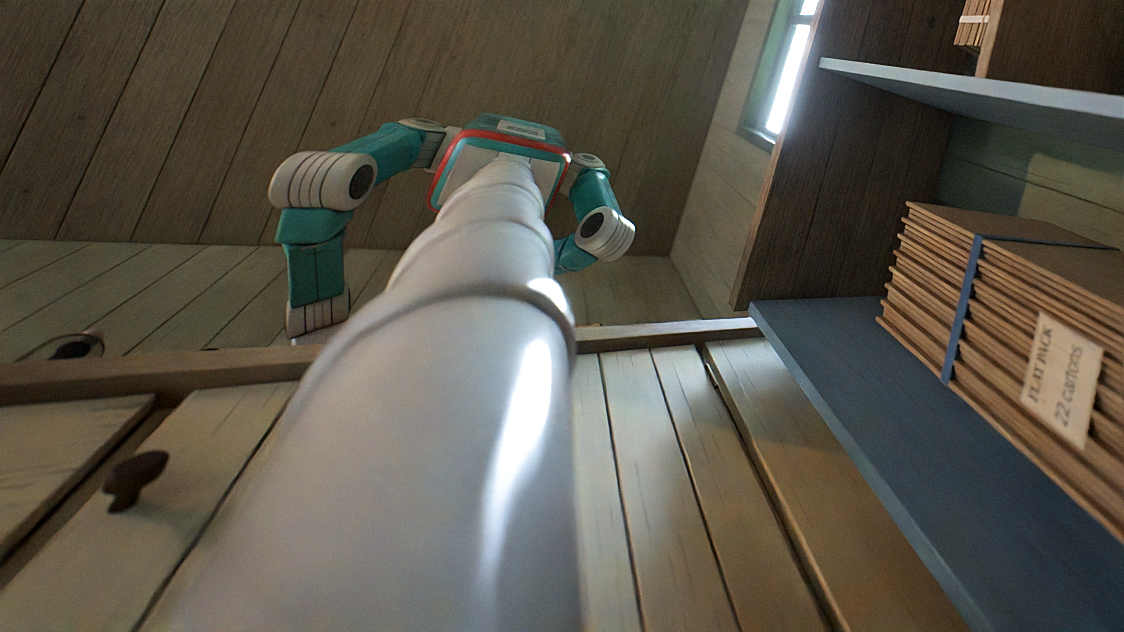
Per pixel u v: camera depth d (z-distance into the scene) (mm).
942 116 1090
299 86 1559
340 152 617
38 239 1289
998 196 966
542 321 316
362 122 1658
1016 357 445
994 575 423
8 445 376
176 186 1423
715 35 2420
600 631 367
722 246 1921
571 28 2025
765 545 474
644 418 591
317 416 220
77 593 308
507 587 160
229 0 1457
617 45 2141
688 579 422
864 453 528
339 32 1606
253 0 1486
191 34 1418
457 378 234
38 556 320
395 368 238
